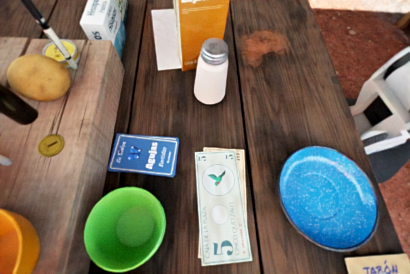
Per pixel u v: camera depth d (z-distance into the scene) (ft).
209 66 0.975
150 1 1.585
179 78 1.288
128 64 1.310
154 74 1.288
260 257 0.916
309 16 1.637
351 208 0.992
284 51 1.452
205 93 1.125
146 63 1.322
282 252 0.916
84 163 0.796
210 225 0.938
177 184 1.011
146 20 1.492
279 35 1.519
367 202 0.971
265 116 1.212
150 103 1.197
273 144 1.138
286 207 0.956
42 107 0.868
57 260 0.646
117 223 0.866
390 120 1.999
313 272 0.891
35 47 1.003
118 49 1.275
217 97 1.163
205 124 1.162
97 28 1.076
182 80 1.283
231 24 1.596
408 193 3.446
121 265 0.709
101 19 1.069
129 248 0.824
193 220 0.946
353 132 1.205
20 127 0.824
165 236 0.911
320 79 1.363
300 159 1.069
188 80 1.286
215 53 0.913
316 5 5.490
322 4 5.528
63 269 0.673
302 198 1.009
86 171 0.814
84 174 0.806
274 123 1.196
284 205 0.941
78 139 0.819
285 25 1.571
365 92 2.183
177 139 1.101
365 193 0.989
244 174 1.052
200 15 0.992
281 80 1.337
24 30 1.373
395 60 1.832
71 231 0.710
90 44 1.033
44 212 0.700
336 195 1.027
